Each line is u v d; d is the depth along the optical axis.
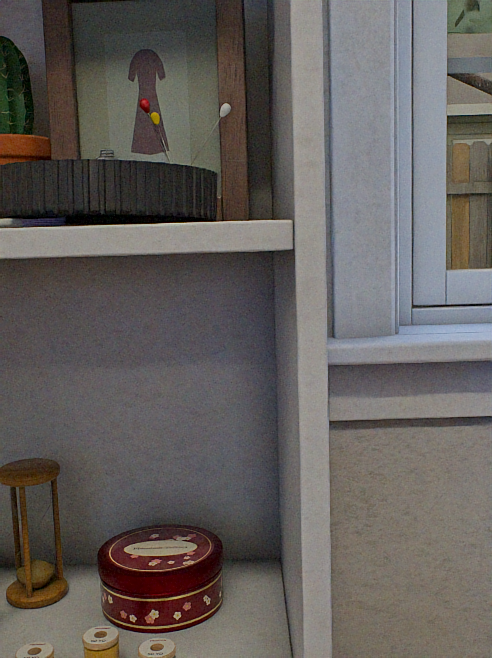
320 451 0.449
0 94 0.616
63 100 0.601
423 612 0.815
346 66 0.720
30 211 0.455
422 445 0.790
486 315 0.837
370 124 0.732
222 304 0.732
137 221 0.569
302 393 0.444
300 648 0.496
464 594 0.813
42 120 0.707
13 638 0.629
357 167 0.735
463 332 0.774
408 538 0.804
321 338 0.440
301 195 0.428
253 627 0.635
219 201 0.604
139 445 0.751
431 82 0.813
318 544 0.457
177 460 0.753
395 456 0.791
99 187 0.445
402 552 0.806
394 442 0.789
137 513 0.760
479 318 0.837
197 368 0.740
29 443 0.750
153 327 0.735
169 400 0.745
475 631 0.819
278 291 0.640
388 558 0.807
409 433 0.788
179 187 0.469
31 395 0.743
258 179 0.716
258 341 0.737
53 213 0.454
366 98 0.728
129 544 0.687
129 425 0.748
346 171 0.734
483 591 0.812
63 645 0.616
